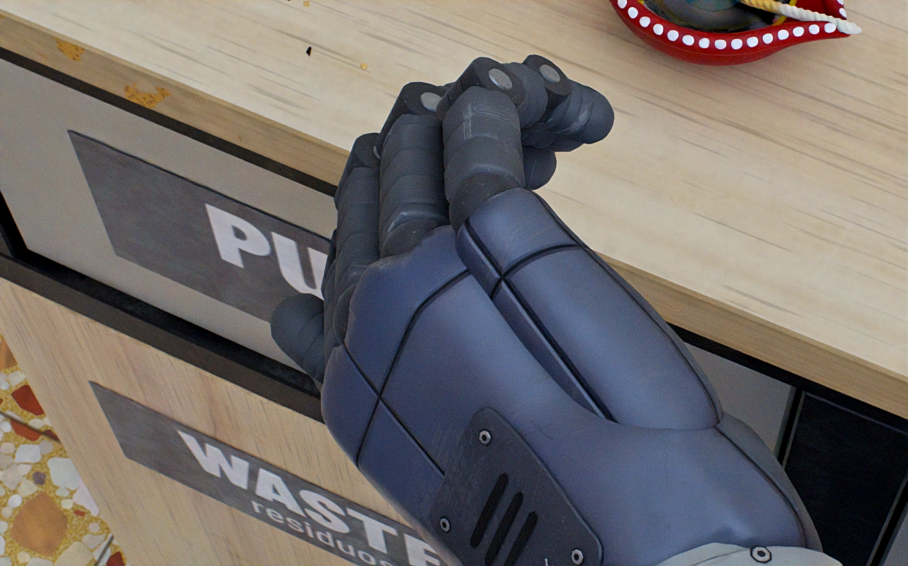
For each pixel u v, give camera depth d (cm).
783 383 64.5
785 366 58.8
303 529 100.7
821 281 57.8
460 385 36.0
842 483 67.7
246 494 100.0
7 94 72.6
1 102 73.5
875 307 57.4
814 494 69.5
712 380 66.6
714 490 33.5
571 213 58.8
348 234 40.6
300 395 83.9
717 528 33.2
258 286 77.2
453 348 36.0
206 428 93.8
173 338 85.1
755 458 34.4
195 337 84.5
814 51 62.1
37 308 90.3
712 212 58.9
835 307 57.4
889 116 60.9
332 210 68.5
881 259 58.3
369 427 38.2
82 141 73.0
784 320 57.1
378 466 38.2
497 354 35.7
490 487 35.6
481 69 39.5
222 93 60.6
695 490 33.6
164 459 101.4
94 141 72.7
